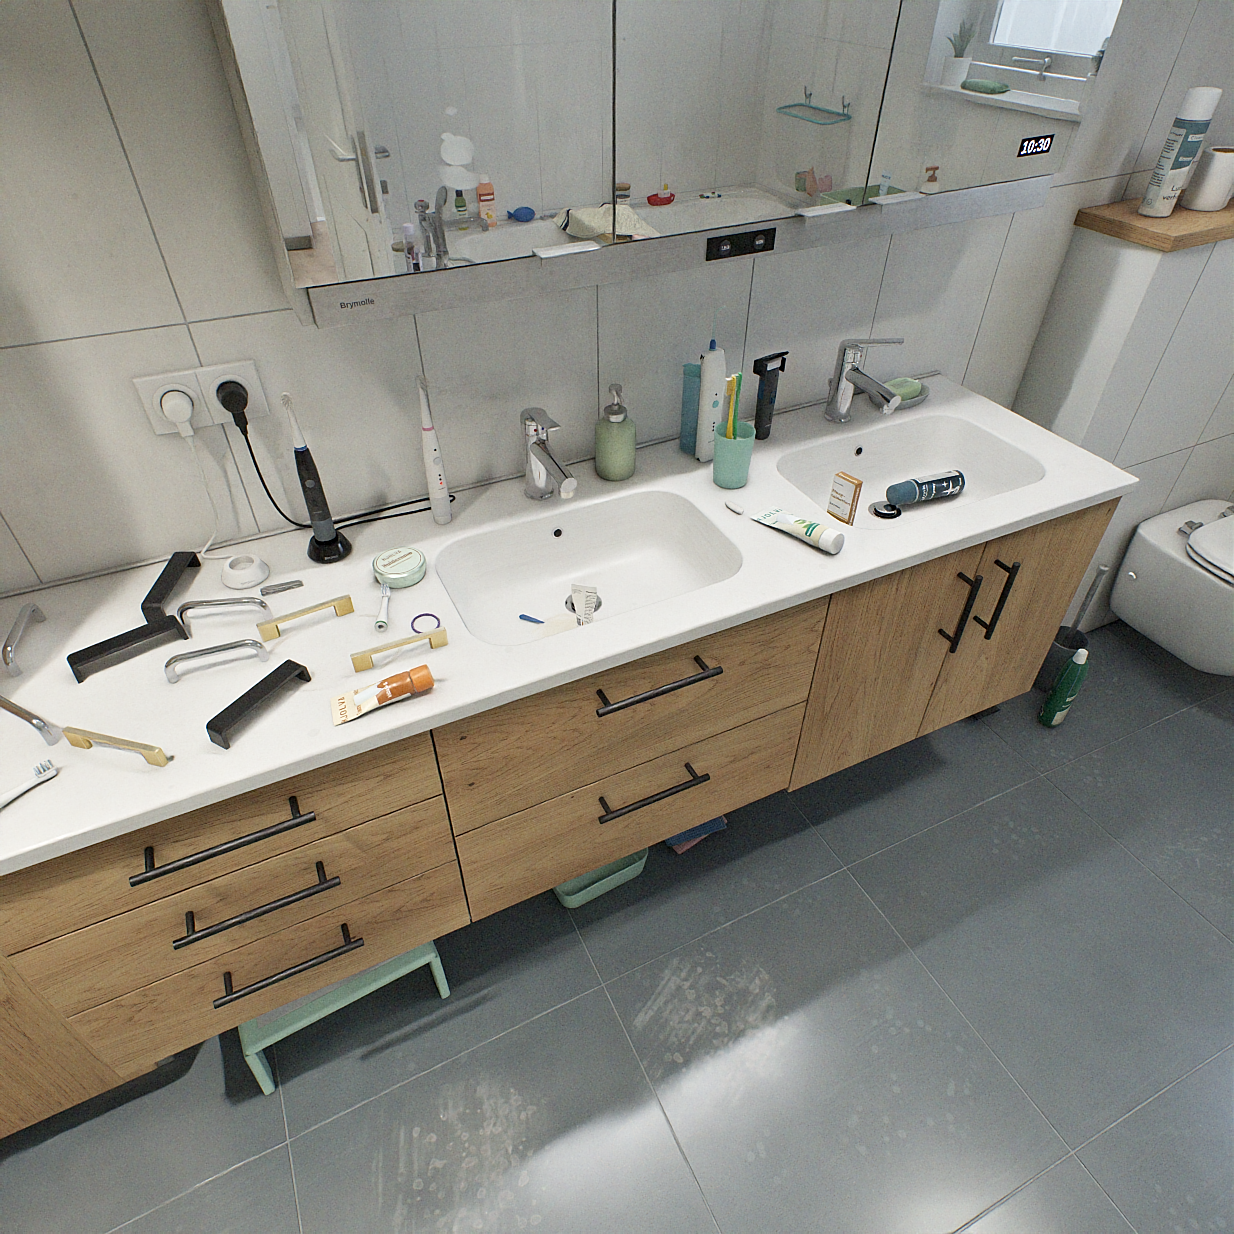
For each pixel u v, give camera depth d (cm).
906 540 131.3
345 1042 155.7
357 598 120.0
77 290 102.8
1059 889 180.3
